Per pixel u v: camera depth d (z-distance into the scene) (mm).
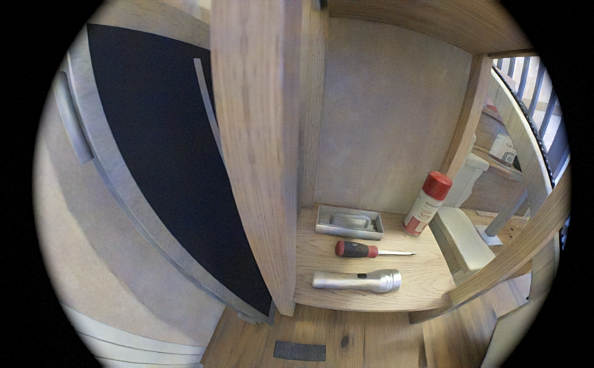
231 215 214
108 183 71
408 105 277
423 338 221
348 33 224
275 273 147
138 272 113
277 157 70
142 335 89
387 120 309
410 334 241
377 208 451
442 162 304
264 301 272
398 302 204
